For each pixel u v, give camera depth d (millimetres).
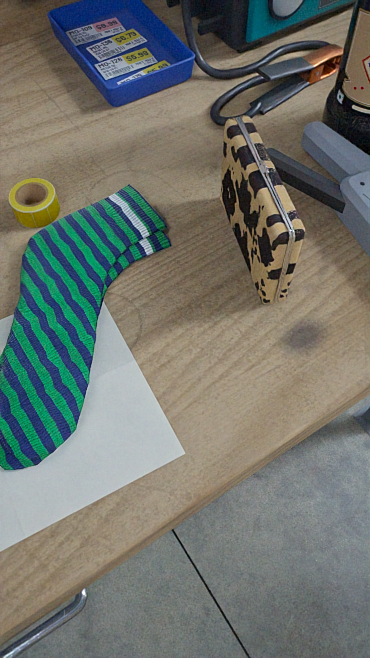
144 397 398
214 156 525
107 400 397
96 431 385
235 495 1199
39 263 440
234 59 601
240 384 403
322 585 1108
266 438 382
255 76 573
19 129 546
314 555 1136
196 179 509
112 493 364
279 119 551
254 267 430
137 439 382
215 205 493
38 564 342
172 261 461
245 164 396
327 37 621
